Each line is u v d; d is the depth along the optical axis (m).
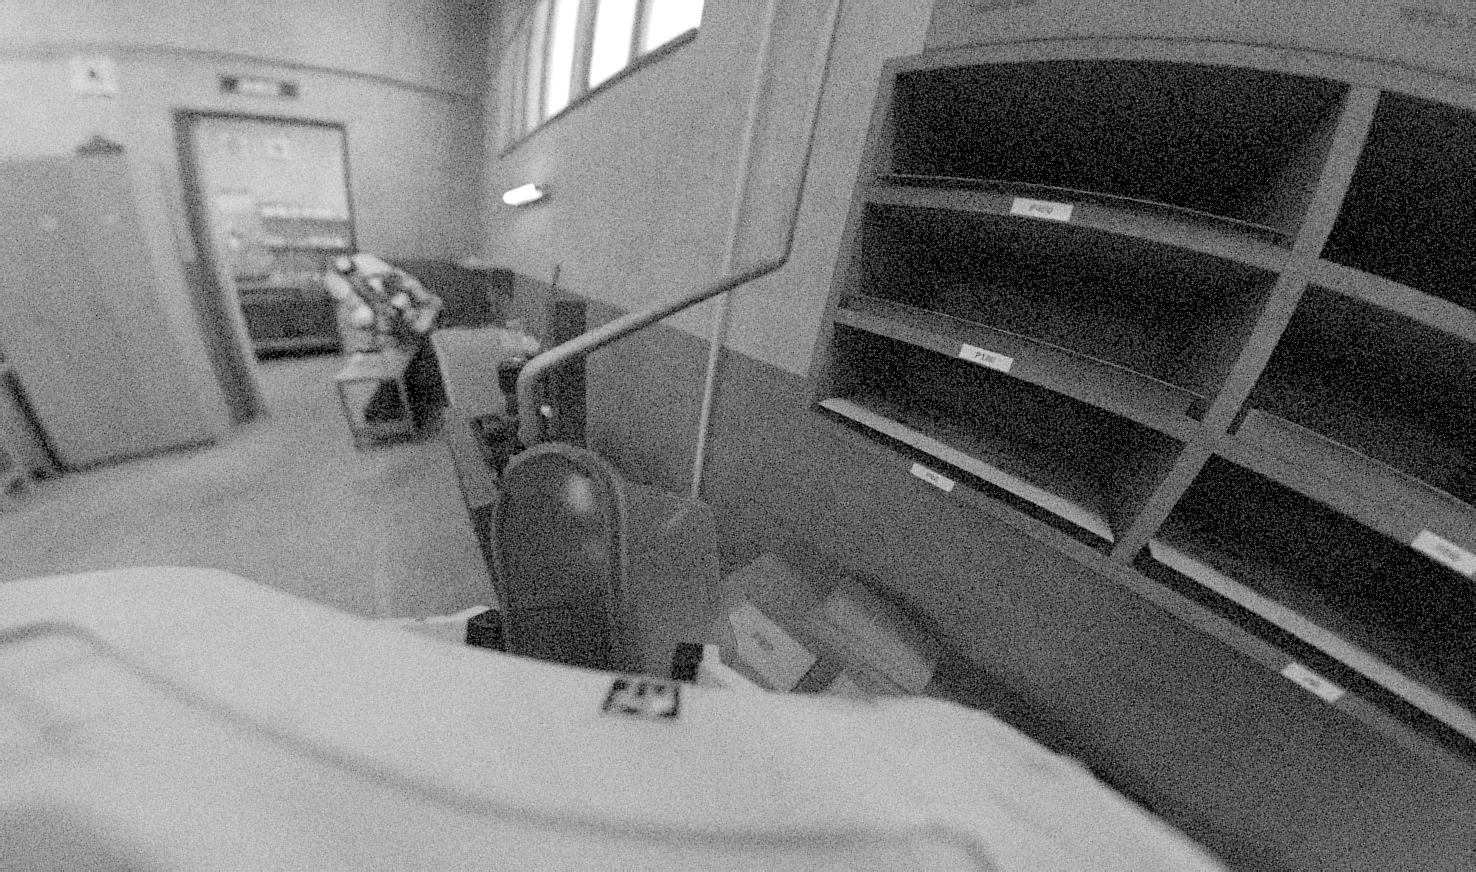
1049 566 0.455
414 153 2.007
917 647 0.519
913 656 0.508
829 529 0.727
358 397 2.560
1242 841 0.282
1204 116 0.160
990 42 0.197
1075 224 0.201
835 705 0.068
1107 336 0.357
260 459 1.632
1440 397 0.133
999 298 0.431
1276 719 0.268
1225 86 0.130
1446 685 0.099
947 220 0.286
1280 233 0.125
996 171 0.376
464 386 1.540
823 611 0.600
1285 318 0.134
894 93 0.259
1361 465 0.120
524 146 1.574
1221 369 0.173
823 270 0.609
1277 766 0.262
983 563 0.522
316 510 1.457
